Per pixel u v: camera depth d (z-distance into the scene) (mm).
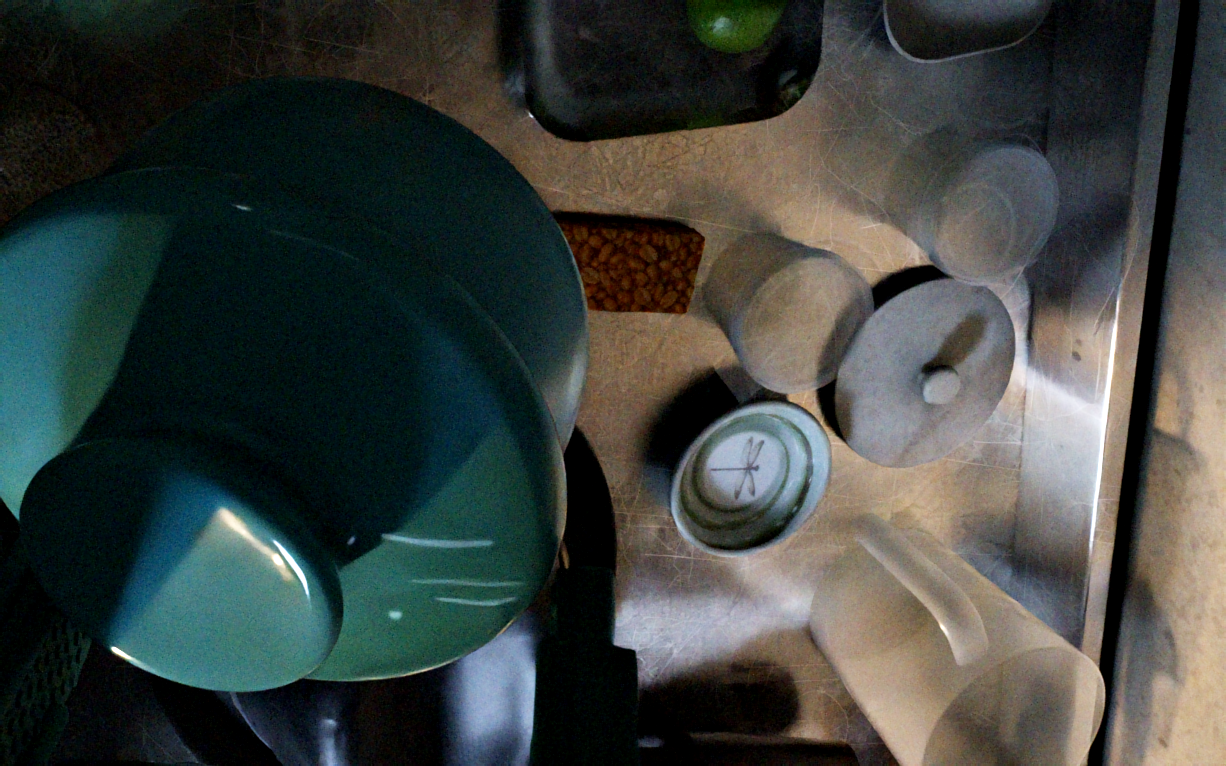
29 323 226
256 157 230
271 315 213
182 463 206
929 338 743
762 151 671
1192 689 777
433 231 231
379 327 213
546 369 245
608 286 656
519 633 592
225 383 218
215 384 219
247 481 208
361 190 228
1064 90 704
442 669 611
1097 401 736
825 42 658
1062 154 717
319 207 211
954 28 674
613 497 727
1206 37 657
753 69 647
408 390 217
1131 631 819
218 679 236
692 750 779
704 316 700
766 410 720
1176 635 780
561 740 209
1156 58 644
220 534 213
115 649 237
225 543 214
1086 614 794
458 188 241
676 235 658
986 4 678
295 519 210
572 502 715
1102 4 662
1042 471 800
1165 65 648
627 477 725
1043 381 779
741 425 725
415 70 594
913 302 729
